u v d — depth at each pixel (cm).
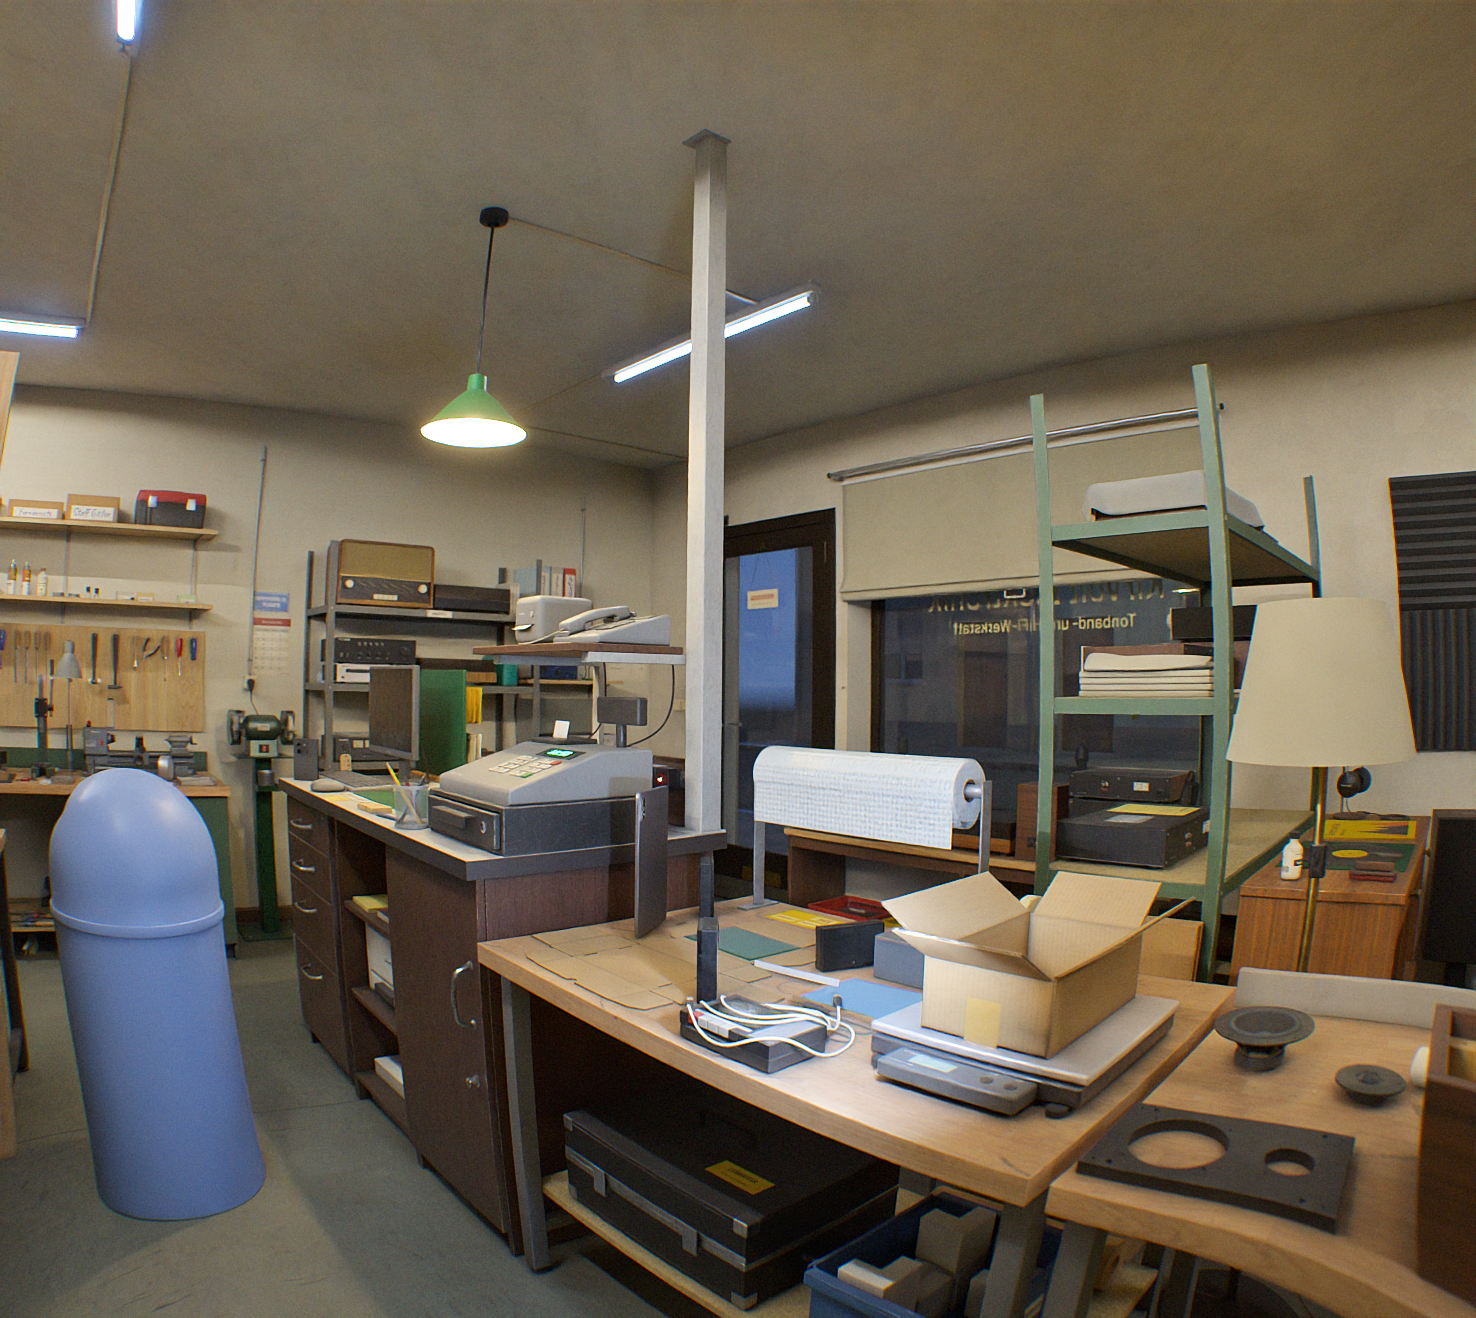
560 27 159.9
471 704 284.2
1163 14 135.9
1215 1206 60.0
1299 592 290.4
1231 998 116.8
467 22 153.8
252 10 134.3
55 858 149.0
